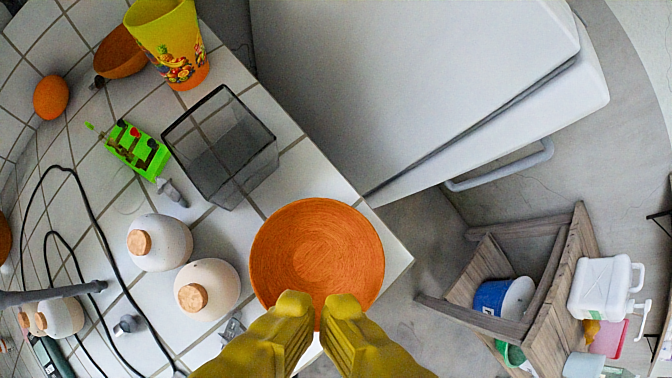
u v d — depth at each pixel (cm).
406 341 102.3
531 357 36.5
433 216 122.2
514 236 88.3
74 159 19.0
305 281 22.2
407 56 22.5
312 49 34.3
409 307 107.3
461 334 108.6
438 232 120.6
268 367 6.3
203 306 13.8
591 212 51.9
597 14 20.7
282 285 20.7
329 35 29.1
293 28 33.7
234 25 44.7
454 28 16.1
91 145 20.2
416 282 111.3
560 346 37.8
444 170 30.4
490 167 87.8
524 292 71.9
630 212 34.9
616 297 24.7
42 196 15.8
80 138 19.8
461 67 18.4
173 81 22.5
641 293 30.3
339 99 39.0
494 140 20.7
